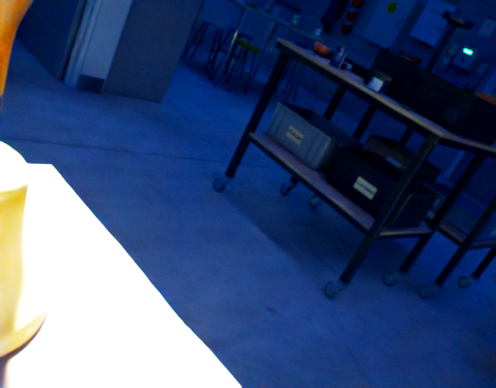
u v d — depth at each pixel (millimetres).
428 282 2752
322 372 1649
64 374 175
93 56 2929
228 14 6700
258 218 2506
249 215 2490
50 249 231
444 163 5884
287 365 1602
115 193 2091
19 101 2479
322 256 2443
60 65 2949
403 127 6242
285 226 2566
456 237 2404
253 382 1466
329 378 1637
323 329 1878
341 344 1843
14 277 175
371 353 1878
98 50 2927
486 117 1922
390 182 2024
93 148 2379
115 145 2522
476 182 5629
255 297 1866
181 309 1615
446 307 2561
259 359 1567
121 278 235
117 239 1803
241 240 2218
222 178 2524
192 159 2818
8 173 162
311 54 2211
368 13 6607
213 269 1908
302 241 2495
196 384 198
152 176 2393
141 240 1866
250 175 3005
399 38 6219
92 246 247
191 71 4851
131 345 201
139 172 2369
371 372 1770
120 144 2560
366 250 1967
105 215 1908
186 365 205
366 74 2289
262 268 2080
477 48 5594
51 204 264
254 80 5957
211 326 1606
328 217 2960
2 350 169
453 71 5827
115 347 196
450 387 1911
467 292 2880
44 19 3089
